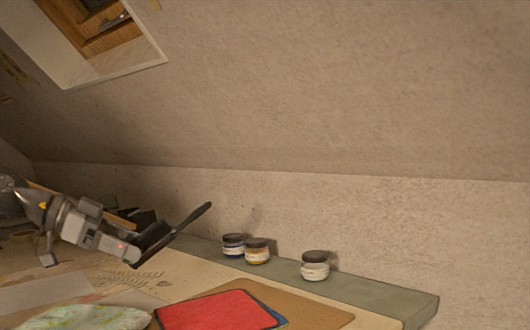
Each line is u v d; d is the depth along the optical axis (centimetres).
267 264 101.3
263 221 109.1
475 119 56.0
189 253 115.1
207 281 91.9
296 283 88.0
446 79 53.0
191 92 87.7
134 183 157.1
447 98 55.5
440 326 81.3
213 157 110.0
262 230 110.9
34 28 113.5
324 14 54.2
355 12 51.6
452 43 48.5
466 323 76.9
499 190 64.0
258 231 112.3
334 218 90.7
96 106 121.8
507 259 67.1
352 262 91.8
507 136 55.7
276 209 103.6
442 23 47.1
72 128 151.9
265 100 76.7
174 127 106.6
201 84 83.2
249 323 68.5
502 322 71.8
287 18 57.8
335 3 51.9
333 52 58.8
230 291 82.4
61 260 116.0
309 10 54.8
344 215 88.4
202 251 116.0
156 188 145.7
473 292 73.6
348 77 61.3
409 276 82.2
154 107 102.8
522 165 58.6
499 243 67.1
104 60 109.8
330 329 65.9
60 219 63.5
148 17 73.6
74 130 152.8
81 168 192.0
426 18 47.5
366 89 61.5
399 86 57.9
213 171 117.0
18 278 103.7
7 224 222.0
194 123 99.1
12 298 90.4
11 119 187.3
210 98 85.9
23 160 245.8
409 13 48.1
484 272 70.7
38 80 128.1
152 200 151.5
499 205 64.9
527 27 42.8
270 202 104.2
